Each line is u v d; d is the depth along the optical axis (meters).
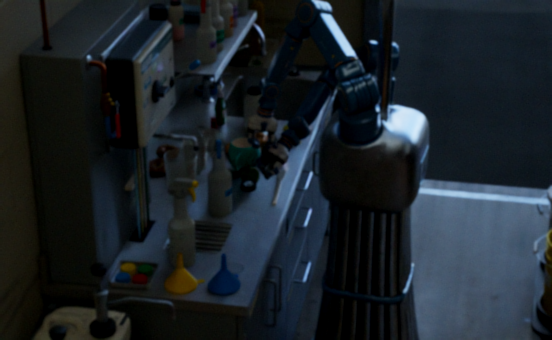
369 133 3.590
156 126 3.479
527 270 5.215
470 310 4.907
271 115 3.824
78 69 3.090
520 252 5.365
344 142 3.626
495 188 5.979
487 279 5.141
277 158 3.973
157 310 3.385
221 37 3.858
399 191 3.661
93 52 3.179
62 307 3.449
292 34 3.688
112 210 3.478
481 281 5.125
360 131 3.575
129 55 3.271
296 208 4.270
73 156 3.221
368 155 3.619
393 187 3.655
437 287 5.076
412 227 5.586
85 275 3.404
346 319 3.995
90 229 3.324
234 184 4.044
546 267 4.607
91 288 3.404
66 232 3.346
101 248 3.400
